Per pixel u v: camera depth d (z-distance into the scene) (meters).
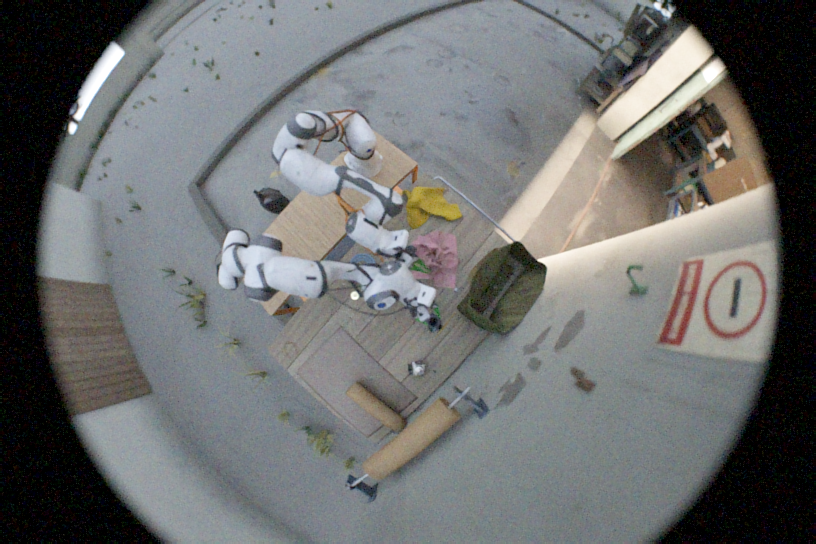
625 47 1.398
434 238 1.097
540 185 1.984
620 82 1.363
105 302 1.584
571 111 2.099
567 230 1.941
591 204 1.970
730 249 0.145
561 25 2.399
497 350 0.883
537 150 2.025
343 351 1.065
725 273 0.149
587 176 2.003
